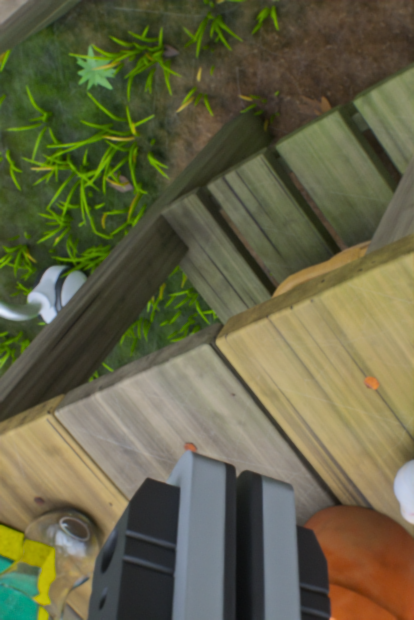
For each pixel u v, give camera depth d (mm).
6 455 690
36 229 1739
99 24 1449
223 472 133
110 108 1530
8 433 676
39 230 1738
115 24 1439
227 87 1431
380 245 596
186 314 1720
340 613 495
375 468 558
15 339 1926
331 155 1055
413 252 469
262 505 131
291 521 131
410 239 482
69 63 1509
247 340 539
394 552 554
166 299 1718
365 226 1090
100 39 1463
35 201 1702
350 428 548
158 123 1513
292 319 519
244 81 1415
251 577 121
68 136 1592
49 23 1412
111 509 678
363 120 1041
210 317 1703
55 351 984
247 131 1399
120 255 1122
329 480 578
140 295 1109
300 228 1124
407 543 569
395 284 482
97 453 648
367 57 1322
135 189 1581
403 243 484
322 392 540
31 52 1524
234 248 1178
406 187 657
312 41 1339
